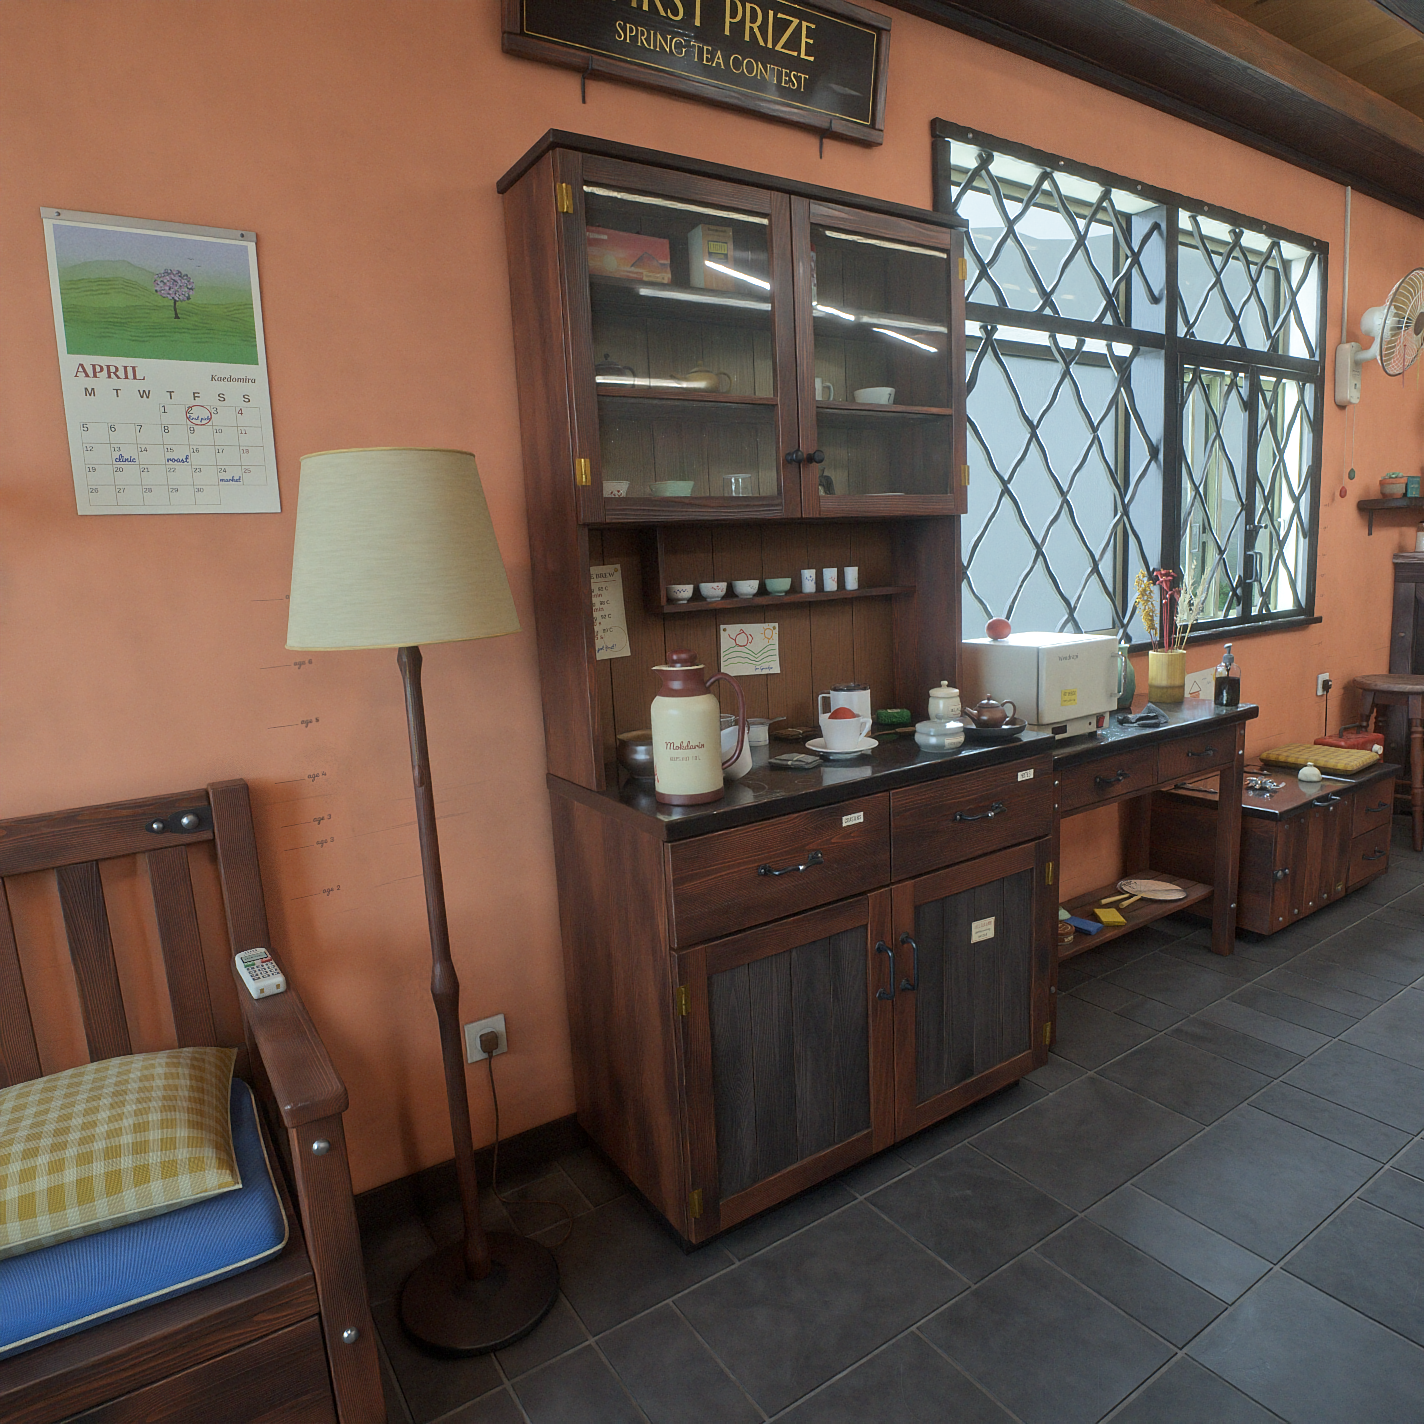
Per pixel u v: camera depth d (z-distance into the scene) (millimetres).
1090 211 2701
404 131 1650
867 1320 1572
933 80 2305
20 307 1380
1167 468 2990
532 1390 1464
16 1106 1284
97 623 1484
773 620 2190
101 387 1447
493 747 1878
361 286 1643
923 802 1854
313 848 1709
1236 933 2994
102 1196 1166
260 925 1604
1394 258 3758
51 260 1391
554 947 2003
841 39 2078
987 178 2460
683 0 1861
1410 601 4022
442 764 1824
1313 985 2647
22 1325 1048
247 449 1571
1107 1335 1510
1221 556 3217
